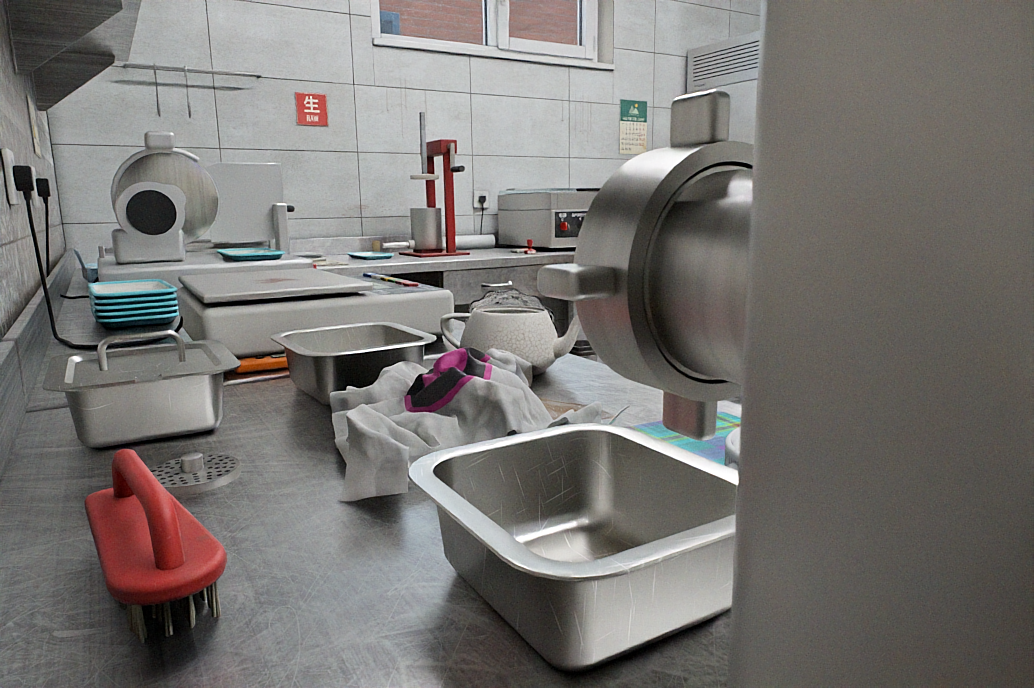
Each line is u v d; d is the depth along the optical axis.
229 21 2.902
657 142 4.158
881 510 0.109
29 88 1.901
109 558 0.369
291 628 0.363
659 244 0.256
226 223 2.000
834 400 0.114
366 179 3.301
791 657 0.128
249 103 2.990
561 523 0.464
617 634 0.318
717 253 0.232
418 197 3.448
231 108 2.958
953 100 0.093
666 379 0.272
